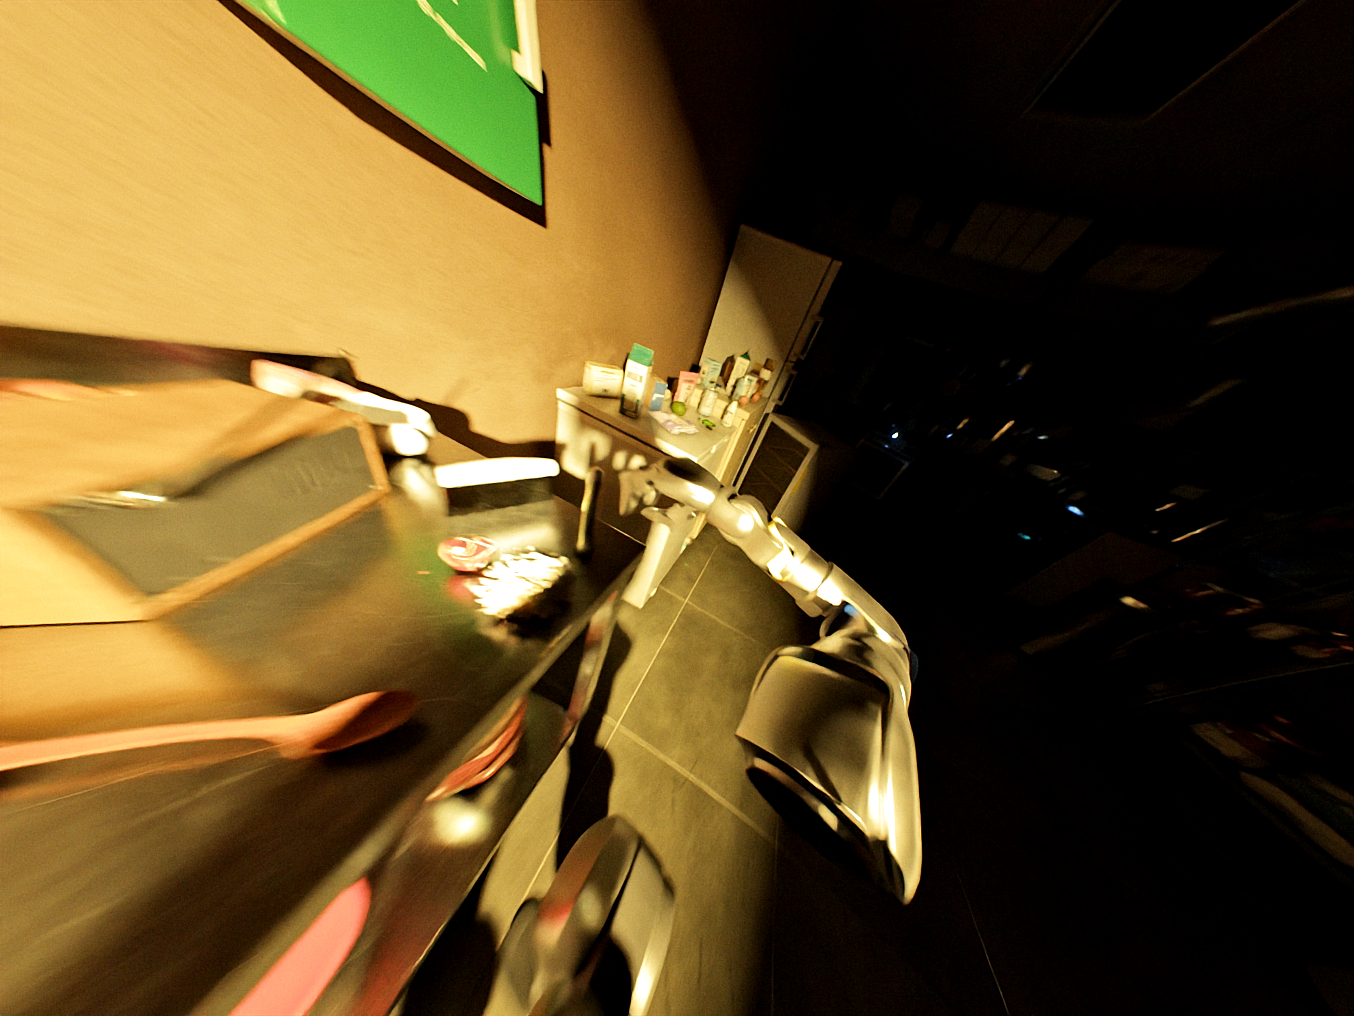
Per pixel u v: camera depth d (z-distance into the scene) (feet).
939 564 9.789
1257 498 8.280
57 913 0.719
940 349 13.234
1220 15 5.834
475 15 1.780
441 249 2.275
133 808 0.790
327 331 2.016
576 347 3.708
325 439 1.234
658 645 4.294
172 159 1.594
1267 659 7.194
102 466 0.904
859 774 0.418
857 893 3.161
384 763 0.869
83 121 1.492
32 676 0.908
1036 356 12.529
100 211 1.546
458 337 2.564
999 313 12.346
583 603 1.377
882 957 2.971
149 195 1.586
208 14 1.583
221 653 0.972
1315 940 4.836
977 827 4.035
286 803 0.808
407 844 2.146
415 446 1.714
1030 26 6.434
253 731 0.841
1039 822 4.419
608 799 2.969
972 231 9.778
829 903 3.038
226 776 0.825
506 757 2.162
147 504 0.904
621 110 3.075
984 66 7.088
